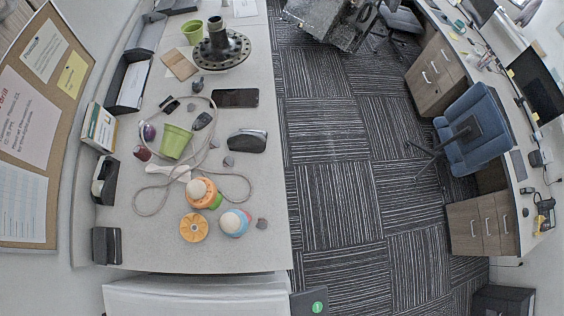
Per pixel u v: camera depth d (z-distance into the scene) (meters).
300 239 1.403
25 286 0.211
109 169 0.563
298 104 1.727
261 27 0.789
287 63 1.868
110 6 0.542
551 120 0.676
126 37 0.681
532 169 0.820
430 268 1.341
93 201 0.505
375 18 1.570
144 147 0.558
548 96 0.653
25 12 0.075
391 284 1.308
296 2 1.579
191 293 0.478
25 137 0.282
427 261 1.360
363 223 1.448
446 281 1.302
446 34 1.124
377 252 1.384
